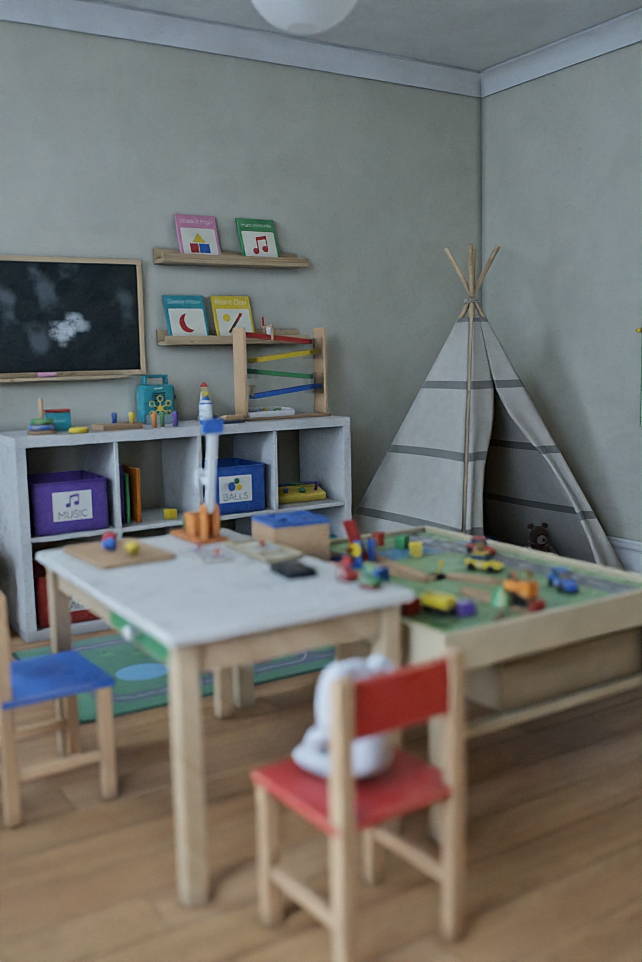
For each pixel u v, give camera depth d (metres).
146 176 3.942
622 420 4.248
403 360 4.749
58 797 2.218
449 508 3.935
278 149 4.258
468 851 1.939
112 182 3.867
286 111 4.261
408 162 4.647
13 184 3.658
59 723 2.373
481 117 4.864
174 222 4.028
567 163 4.393
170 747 2.496
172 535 2.603
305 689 2.914
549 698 2.183
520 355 4.773
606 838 1.976
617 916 1.697
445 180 4.780
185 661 1.695
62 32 3.698
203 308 4.108
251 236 4.188
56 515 3.484
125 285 3.928
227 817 2.107
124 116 3.866
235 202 4.171
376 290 4.620
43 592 3.489
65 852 1.967
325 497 4.211
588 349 4.384
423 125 4.673
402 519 4.190
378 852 1.819
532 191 4.601
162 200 3.990
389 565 2.564
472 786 2.232
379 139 4.543
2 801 2.202
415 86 4.617
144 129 3.916
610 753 2.394
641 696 2.784
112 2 3.686
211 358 4.184
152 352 4.034
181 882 1.766
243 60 4.123
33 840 2.018
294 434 4.451
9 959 1.609
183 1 3.697
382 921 1.704
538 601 2.080
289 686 2.943
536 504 4.509
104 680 2.166
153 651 1.825
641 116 4.012
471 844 1.967
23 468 3.378
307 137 4.331
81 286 3.830
